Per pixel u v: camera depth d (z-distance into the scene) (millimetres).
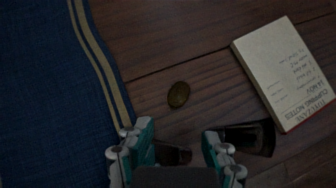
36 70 313
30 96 305
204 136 196
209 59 335
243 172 144
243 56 325
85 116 306
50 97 307
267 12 359
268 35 335
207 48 338
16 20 326
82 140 299
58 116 303
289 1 368
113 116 308
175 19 344
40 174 286
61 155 293
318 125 328
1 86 305
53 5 334
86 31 329
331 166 1068
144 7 345
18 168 285
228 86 329
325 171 1061
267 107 324
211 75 330
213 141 185
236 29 348
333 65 350
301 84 323
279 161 313
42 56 317
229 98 326
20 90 306
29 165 287
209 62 334
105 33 332
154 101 317
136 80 321
